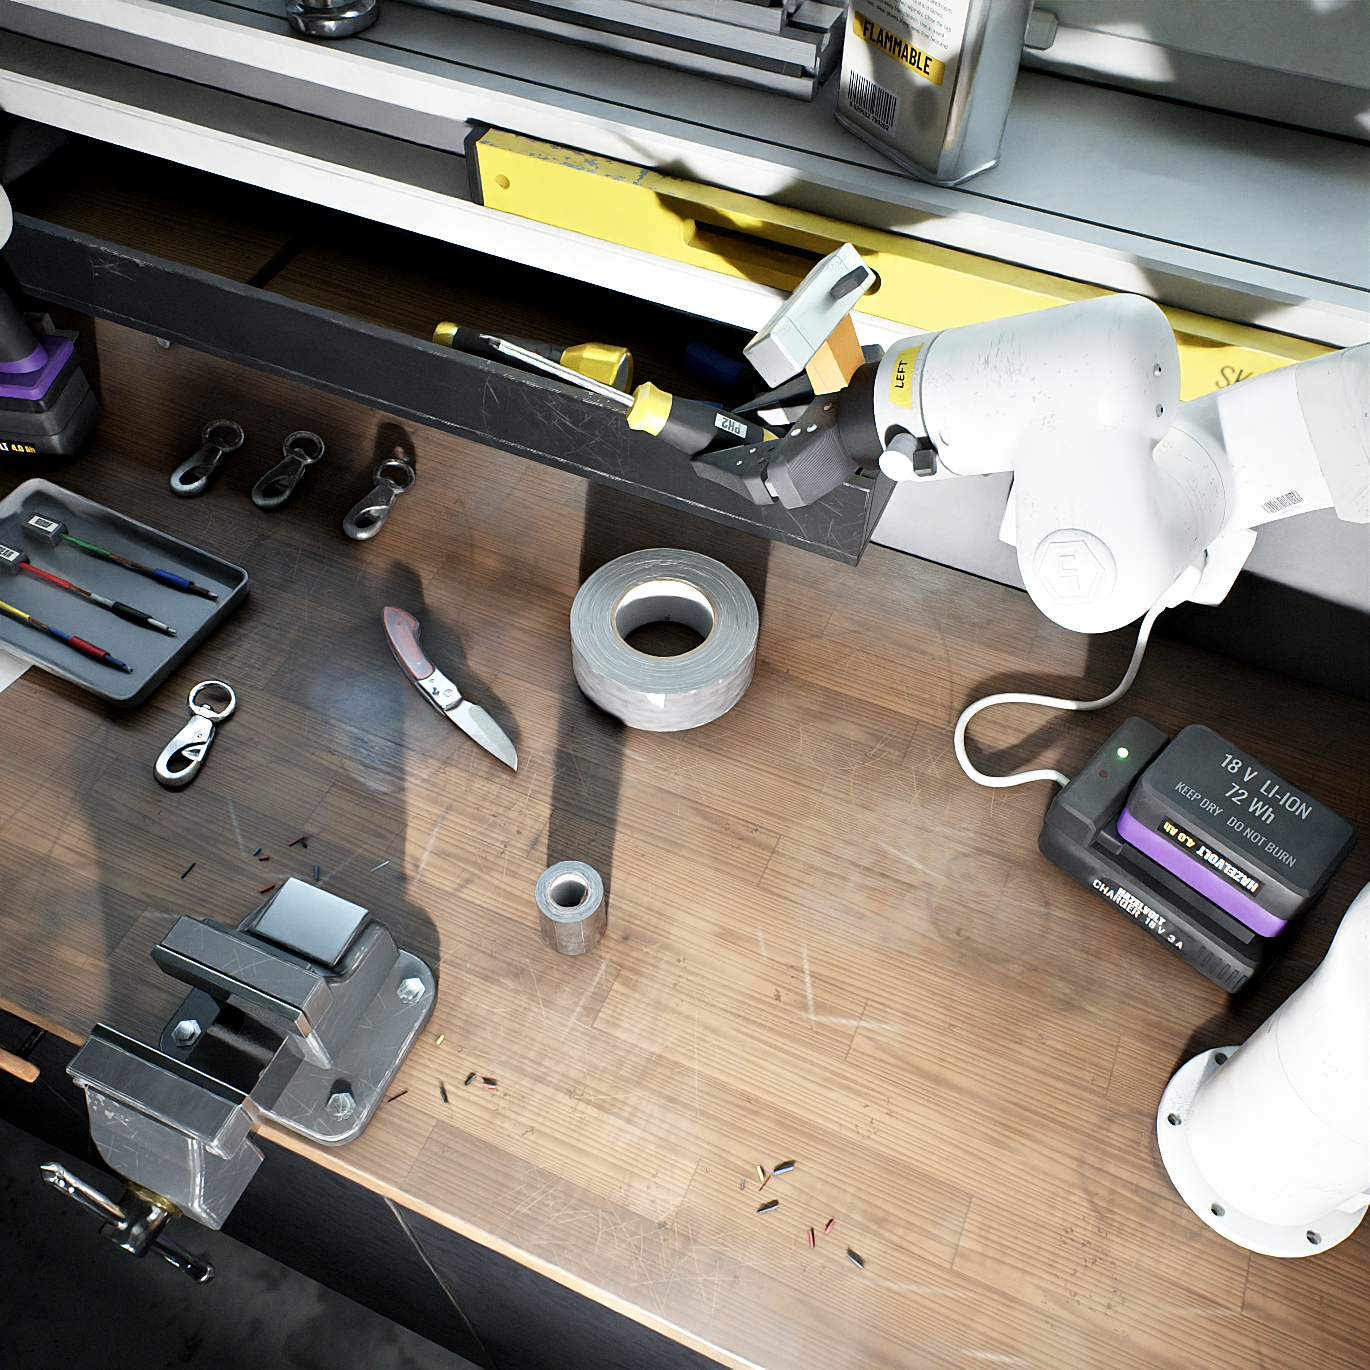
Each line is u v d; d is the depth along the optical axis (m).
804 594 1.064
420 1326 1.487
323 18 0.915
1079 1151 0.793
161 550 1.074
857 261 0.673
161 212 1.113
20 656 0.999
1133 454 0.575
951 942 0.876
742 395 0.971
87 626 1.026
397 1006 0.829
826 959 0.868
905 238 0.832
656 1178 0.780
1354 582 0.930
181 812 0.930
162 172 1.122
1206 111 0.884
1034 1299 0.743
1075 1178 0.784
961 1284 0.747
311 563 1.077
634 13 0.889
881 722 0.986
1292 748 0.977
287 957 0.734
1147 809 0.818
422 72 0.902
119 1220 0.703
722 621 0.980
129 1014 0.838
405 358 0.968
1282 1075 0.670
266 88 1.006
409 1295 1.296
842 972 0.862
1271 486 0.636
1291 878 0.774
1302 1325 0.737
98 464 1.144
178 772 0.950
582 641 0.966
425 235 1.048
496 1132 0.795
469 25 0.943
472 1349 1.437
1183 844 0.813
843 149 0.851
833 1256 0.755
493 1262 0.918
